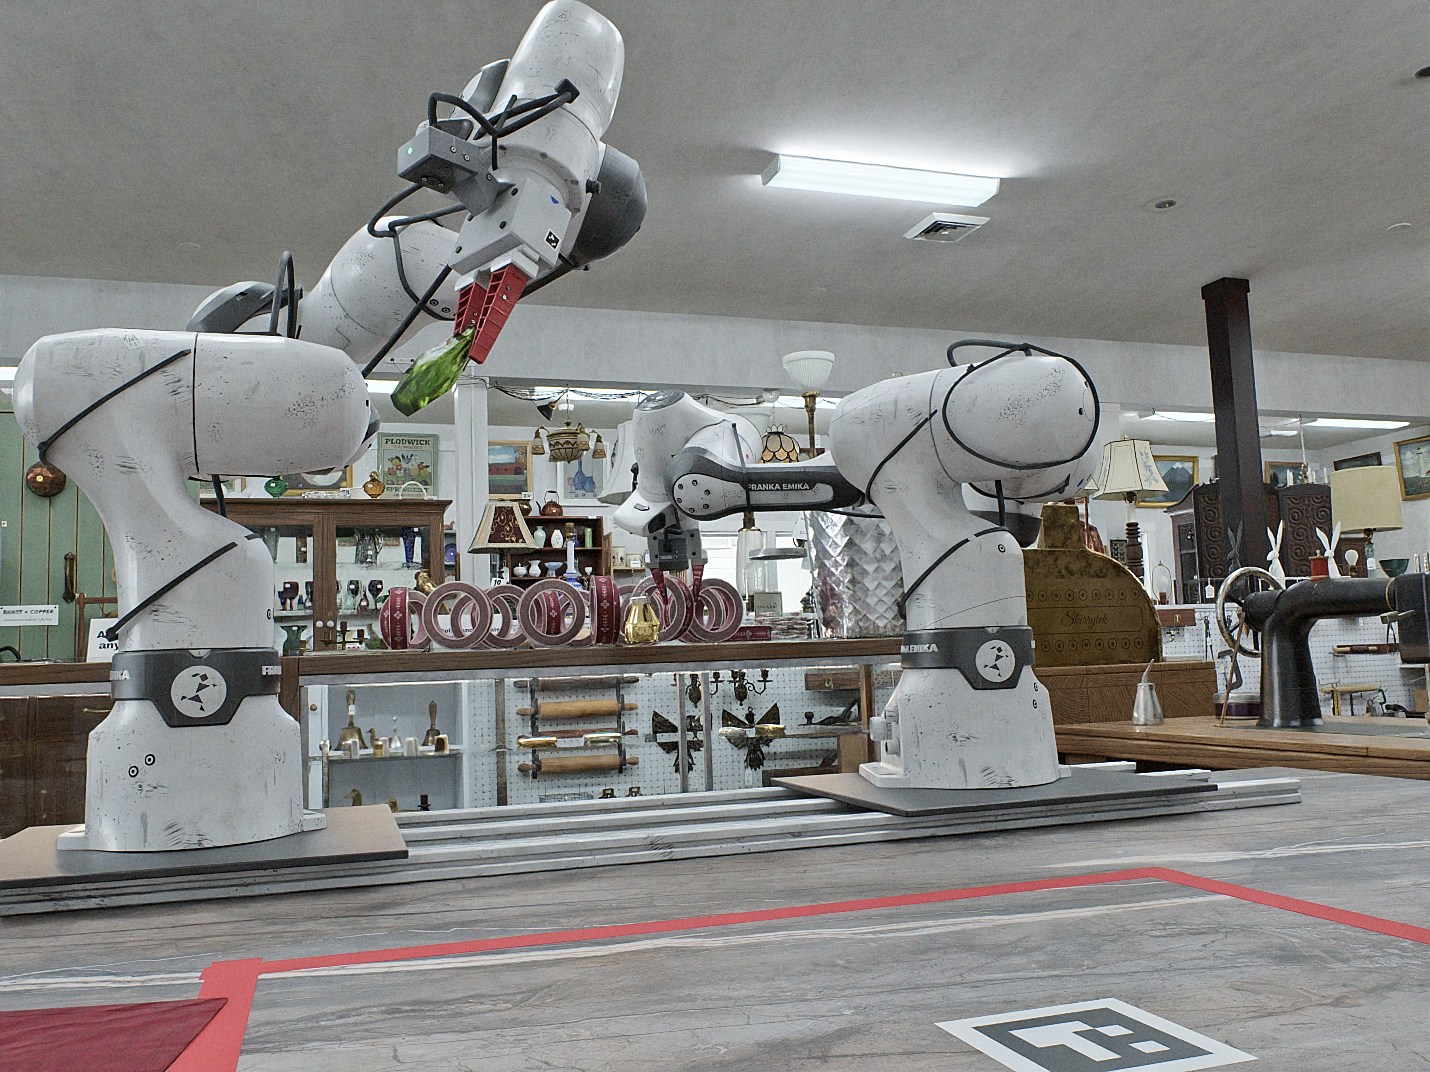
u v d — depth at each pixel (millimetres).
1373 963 516
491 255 851
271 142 5286
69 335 861
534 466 10755
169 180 5644
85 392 839
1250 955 539
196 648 851
